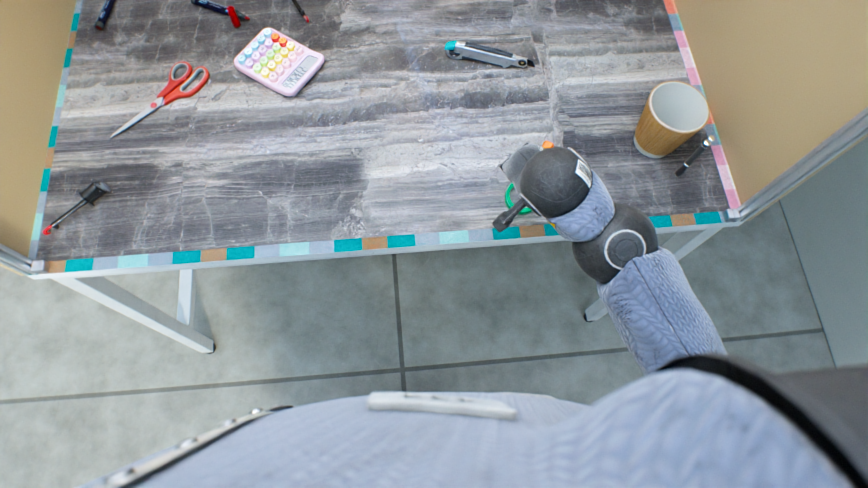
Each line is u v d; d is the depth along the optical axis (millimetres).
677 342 559
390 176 968
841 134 709
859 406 142
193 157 974
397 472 128
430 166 977
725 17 962
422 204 950
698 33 1050
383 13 1099
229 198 947
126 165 966
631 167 985
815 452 124
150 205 939
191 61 1049
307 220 935
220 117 1005
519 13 1107
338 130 1000
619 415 158
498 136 1002
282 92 1006
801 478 115
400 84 1038
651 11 1117
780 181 835
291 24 1085
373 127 1003
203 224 929
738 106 948
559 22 1101
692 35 1072
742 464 122
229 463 155
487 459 149
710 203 962
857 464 114
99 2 1098
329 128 1001
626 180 975
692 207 959
